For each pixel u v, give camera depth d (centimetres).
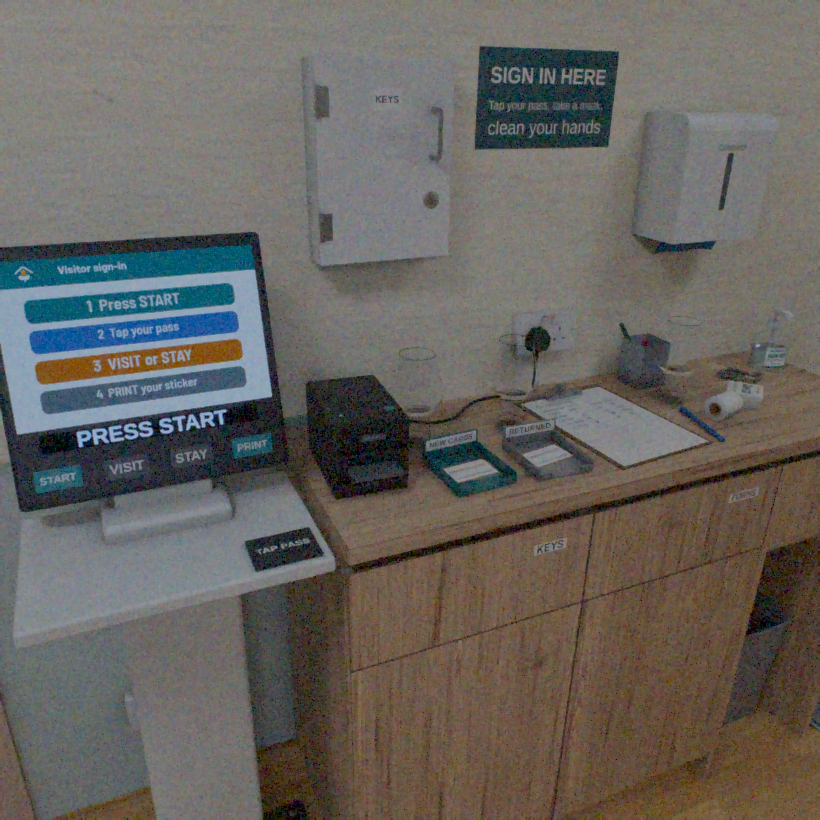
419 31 121.0
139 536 103.4
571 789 151.9
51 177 107.4
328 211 119.3
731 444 134.9
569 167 142.4
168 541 103.0
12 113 102.5
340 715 124.1
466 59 126.0
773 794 171.7
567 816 164.6
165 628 110.9
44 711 140.7
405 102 117.7
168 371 105.5
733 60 148.5
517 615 124.4
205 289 106.6
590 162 143.9
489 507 113.6
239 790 130.0
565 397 153.0
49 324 99.0
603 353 164.3
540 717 138.1
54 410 100.0
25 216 107.9
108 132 108.2
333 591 115.2
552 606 127.2
